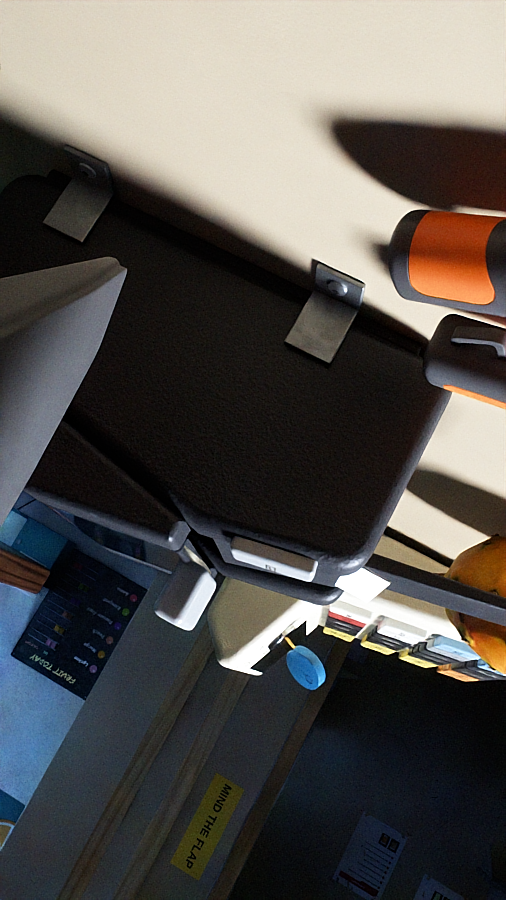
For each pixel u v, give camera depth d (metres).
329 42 0.155
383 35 0.147
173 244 0.259
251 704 1.756
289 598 0.483
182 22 0.172
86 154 0.251
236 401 0.242
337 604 0.519
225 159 0.212
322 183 0.199
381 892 3.341
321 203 0.208
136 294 0.254
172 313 0.251
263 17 0.159
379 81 0.158
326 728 3.533
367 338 0.246
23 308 0.067
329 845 3.403
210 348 0.247
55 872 1.681
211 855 1.676
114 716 1.763
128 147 0.234
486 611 0.281
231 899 3.362
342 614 0.536
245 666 0.535
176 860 1.676
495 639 0.342
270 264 0.254
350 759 3.492
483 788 3.436
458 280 0.165
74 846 1.694
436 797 3.434
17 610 3.745
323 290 0.247
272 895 3.359
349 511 0.231
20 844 1.700
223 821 1.693
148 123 0.216
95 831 1.693
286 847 3.409
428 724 3.519
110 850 1.688
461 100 0.151
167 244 0.258
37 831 1.705
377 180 0.187
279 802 3.458
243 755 1.728
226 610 0.484
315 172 0.197
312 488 0.234
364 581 0.278
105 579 3.747
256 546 0.232
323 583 0.328
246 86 0.181
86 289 0.080
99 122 0.229
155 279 0.255
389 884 3.349
